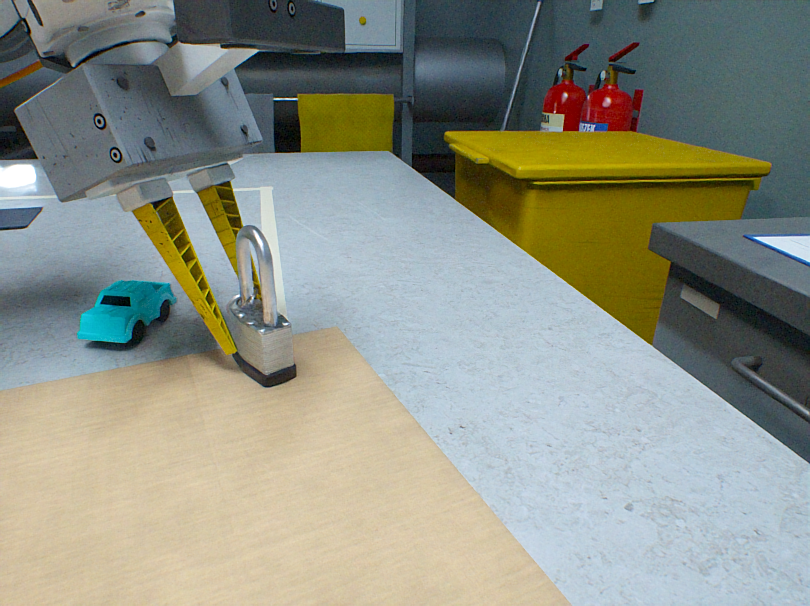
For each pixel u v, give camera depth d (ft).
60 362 1.263
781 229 2.171
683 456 1.000
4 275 1.748
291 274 1.800
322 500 0.870
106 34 1.011
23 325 1.430
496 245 2.118
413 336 1.417
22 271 1.783
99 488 0.882
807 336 1.658
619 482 0.936
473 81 8.465
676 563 0.784
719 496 0.908
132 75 0.987
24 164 3.491
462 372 1.260
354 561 0.765
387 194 2.864
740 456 1.002
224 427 1.036
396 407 1.107
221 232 1.258
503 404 1.145
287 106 8.181
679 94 4.797
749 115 4.081
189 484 0.895
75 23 0.938
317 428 1.040
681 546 0.812
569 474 0.953
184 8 0.812
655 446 1.026
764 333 1.812
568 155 3.546
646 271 3.690
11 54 1.318
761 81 3.958
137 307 1.339
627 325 3.851
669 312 2.276
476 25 9.635
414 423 1.060
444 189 12.263
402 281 1.762
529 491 0.914
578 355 1.341
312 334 1.390
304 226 2.305
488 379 1.234
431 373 1.253
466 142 4.057
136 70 0.999
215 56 0.997
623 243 3.561
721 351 2.005
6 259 1.884
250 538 0.797
